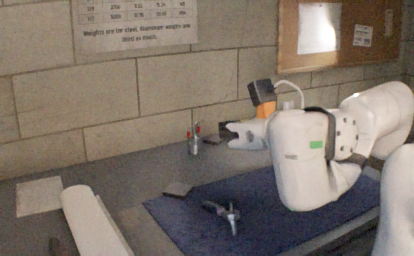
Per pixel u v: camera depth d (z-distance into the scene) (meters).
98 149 1.224
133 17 1.148
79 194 0.895
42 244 0.780
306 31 1.527
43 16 1.005
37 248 0.765
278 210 0.913
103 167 1.167
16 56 0.998
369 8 1.704
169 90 1.297
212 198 0.975
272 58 1.490
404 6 1.876
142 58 1.210
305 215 0.887
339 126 0.511
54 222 0.866
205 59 1.334
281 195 0.513
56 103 1.105
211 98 1.397
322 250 0.785
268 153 1.262
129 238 0.815
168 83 1.287
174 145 1.339
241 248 0.774
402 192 0.392
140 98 1.250
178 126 1.360
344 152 0.521
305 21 1.507
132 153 1.273
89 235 0.736
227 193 1.000
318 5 1.517
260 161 1.202
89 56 1.116
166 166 1.174
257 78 1.481
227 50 1.370
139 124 1.277
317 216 0.881
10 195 0.984
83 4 1.054
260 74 1.483
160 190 1.027
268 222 0.865
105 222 0.791
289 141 0.475
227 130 0.709
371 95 0.571
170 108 1.321
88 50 1.106
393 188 0.401
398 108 0.577
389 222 0.414
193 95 1.353
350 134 0.525
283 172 0.494
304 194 0.487
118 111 1.222
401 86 0.608
